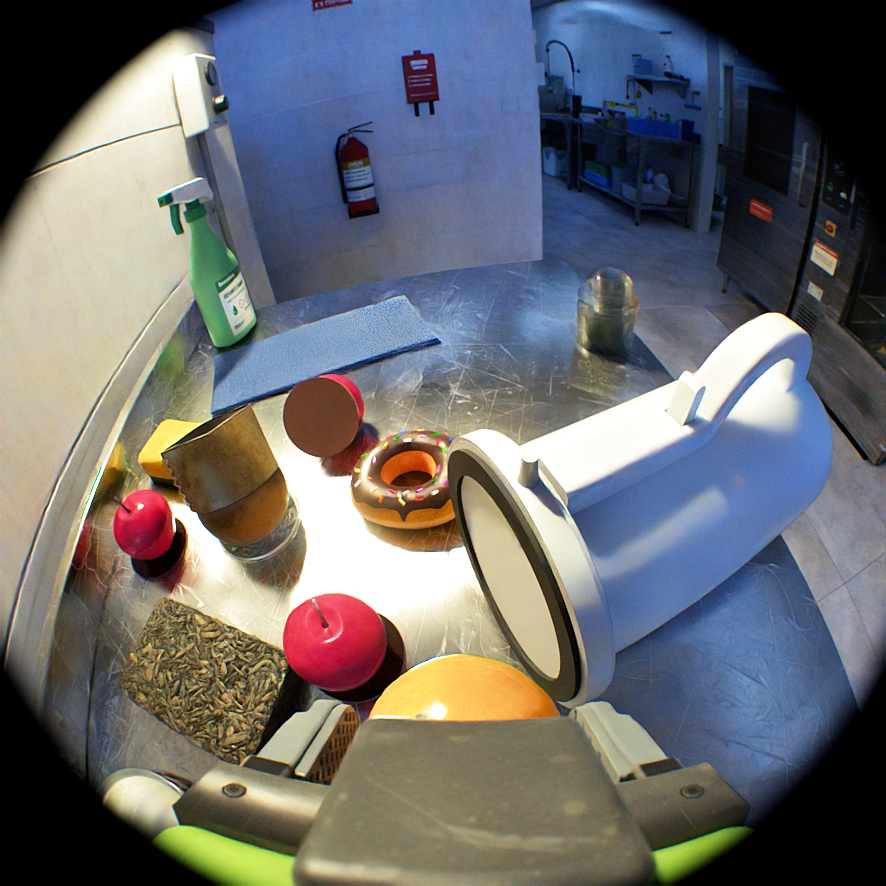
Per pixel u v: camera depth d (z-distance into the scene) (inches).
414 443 15.00
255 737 8.73
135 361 20.96
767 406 8.44
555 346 20.72
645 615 7.27
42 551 11.49
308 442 15.83
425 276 27.64
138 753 8.55
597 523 7.15
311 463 16.74
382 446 14.88
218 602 12.65
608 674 6.51
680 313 87.02
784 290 68.37
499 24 59.55
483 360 20.34
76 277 14.97
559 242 118.97
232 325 23.47
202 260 20.42
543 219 136.01
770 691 8.56
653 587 7.12
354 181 77.66
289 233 88.73
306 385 15.42
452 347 21.33
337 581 13.08
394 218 91.15
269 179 78.48
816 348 61.66
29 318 11.69
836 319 54.17
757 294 77.67
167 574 13.41
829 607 37.62
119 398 19.09
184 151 26.03
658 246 116.71
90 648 10.70
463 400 18.47
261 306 47.17
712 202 121.20
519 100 73.50
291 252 92.13
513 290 25.20
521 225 96.55
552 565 6.36
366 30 57.75
